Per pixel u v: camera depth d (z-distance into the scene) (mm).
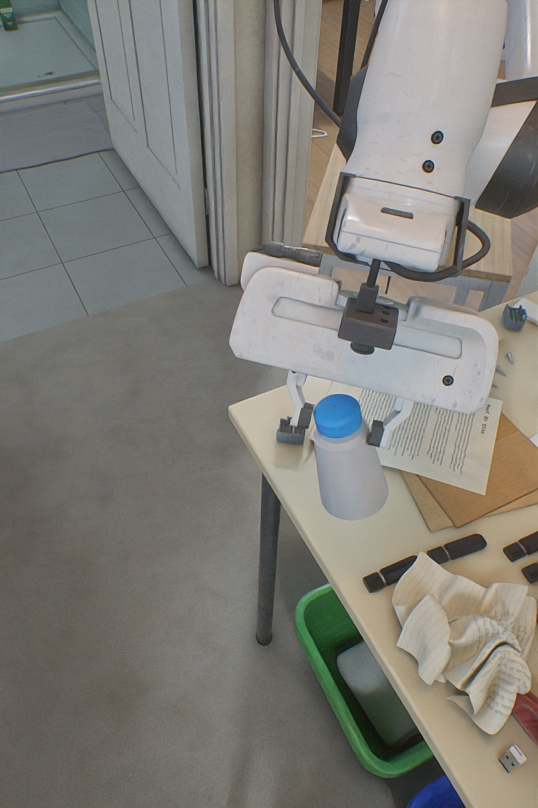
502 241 1182
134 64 1971
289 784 1174
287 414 785
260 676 1295
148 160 2202
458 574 655
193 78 1659
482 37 391
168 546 1476
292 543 1489
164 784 1169
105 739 1214
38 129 2691
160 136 1993
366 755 984
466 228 430
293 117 1677
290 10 1483
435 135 405
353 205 409
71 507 1535
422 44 392
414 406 786
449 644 588
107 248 2189
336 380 485
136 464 1620
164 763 1191
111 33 2083
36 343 1887
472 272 1129
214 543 1484
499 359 855
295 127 1702
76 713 1242
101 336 1913
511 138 472
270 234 1951
